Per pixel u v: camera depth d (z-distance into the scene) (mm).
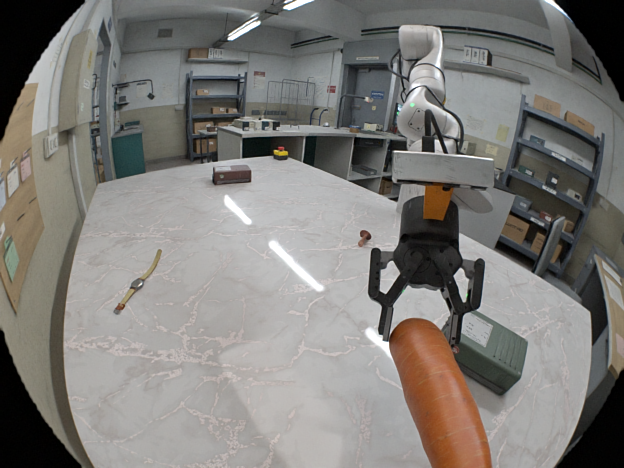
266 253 618
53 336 412
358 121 4457
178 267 523
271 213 825
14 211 271
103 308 368
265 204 887
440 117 327
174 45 3409
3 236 189
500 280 606
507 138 2376
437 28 404
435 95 347
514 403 275
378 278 271
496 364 300
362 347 399
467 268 252
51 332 407
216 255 584
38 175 475
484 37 2054
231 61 4231
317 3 2707
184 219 726
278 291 503
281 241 676
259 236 687
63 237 732
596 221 1600
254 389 310
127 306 391
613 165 1188
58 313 512
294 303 478
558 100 1634
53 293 516
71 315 320
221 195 926
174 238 625
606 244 1487
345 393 320
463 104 2695
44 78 293
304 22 2800
